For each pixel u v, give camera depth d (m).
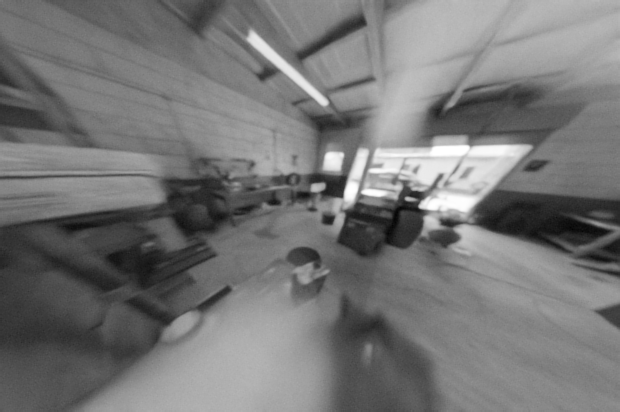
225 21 1.376
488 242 2.226
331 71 1.930
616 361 0.842
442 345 0.878
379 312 0.115
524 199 2.464
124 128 1.368
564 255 1.958
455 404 0.268
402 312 1.068
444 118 2.487
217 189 2.298
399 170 2.066
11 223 0.285
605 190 2.002
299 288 0.377
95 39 1.094
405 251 1.868
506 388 0.714
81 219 0.623
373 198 1.815
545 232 2.481
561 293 1.316
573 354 0.865
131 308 0.564
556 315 1.104
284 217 2.840
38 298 0.459
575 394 0.706
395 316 1.037
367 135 3.315
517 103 2.116
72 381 0.402
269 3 1.197
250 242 1.897
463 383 0.295
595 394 0.709
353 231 1.703
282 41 1.455
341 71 1.896
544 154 2.164
